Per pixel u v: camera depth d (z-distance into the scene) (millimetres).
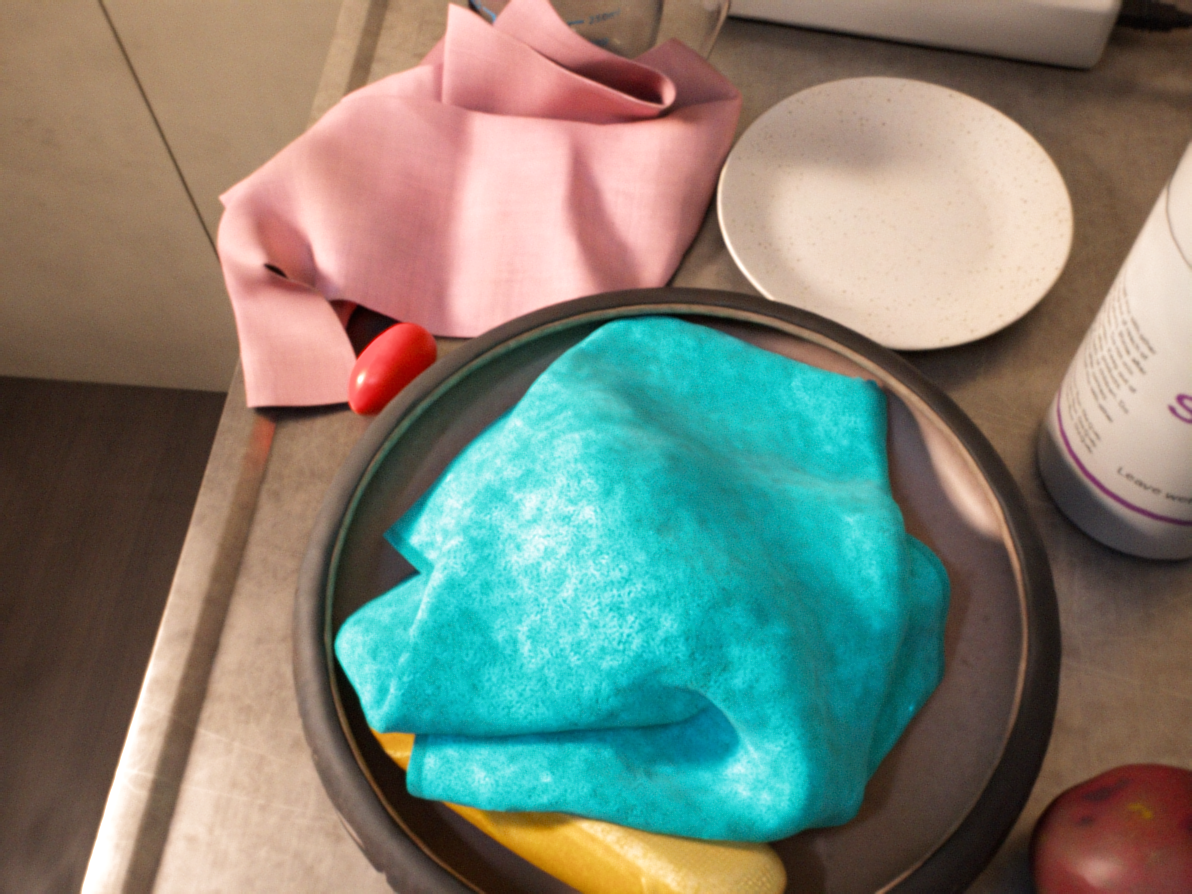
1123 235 546
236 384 512
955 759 415
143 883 420
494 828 381
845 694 377
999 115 558
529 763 366
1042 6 562
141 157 1221
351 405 495
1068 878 364
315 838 428
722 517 389
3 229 1345
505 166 549
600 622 362
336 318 510
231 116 1159
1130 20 576
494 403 484
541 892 398
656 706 365
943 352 518
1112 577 468
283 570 477
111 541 1497
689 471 397
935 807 407
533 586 376
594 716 364
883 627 386
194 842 428
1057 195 535
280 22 1055
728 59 603
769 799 361
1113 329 409
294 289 508
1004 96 587
